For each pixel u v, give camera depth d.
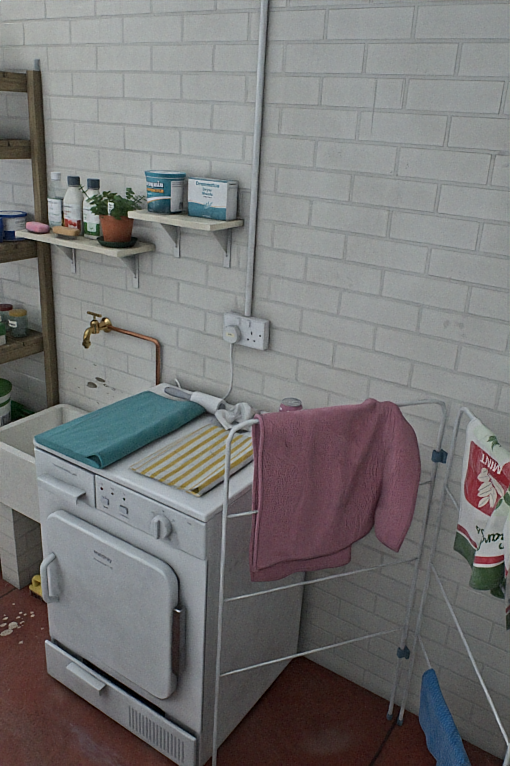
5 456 2.183
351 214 1.677
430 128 1.509
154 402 1.986
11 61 2.204
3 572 2.475
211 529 1.512
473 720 1.902
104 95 2.020
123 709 1.867
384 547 1.908
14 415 2.642
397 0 1.470
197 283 2.022
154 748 1.861
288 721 1.971
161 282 2.104
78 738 1.877
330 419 1.477
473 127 1.457
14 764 1.789
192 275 2.024
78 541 1.723
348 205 1.675
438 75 1.467
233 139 1.809
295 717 1.986
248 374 2.010
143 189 2.038
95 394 2.442
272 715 1.989
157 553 1.616
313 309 1.818
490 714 1.864
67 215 2.125
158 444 1.780
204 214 1.842
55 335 2.477
